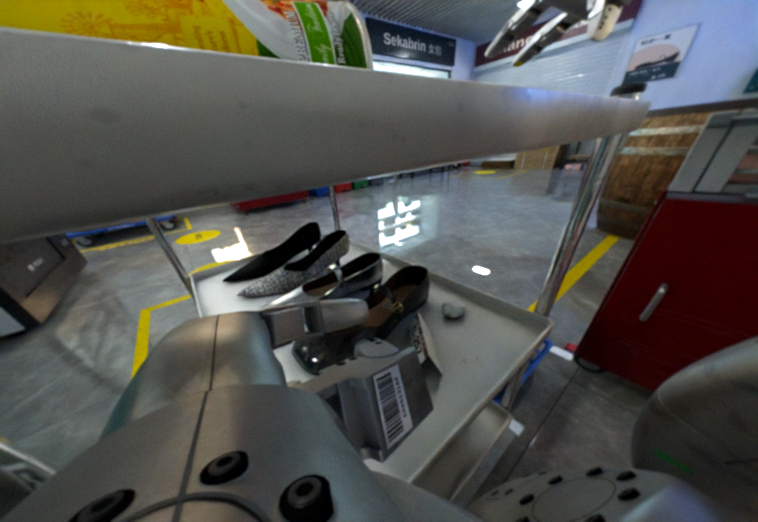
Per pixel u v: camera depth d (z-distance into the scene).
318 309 0.150
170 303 1.237
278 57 0.077
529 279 1.172
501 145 0.084
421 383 0.092
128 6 0.067
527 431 0.579
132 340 0.999
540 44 0.394
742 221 0.382
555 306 0.978
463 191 3.202
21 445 0.645
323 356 0.298
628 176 1.379
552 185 3.093
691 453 0.203
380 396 0.076
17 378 0.861
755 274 0.391
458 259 1.425
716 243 0.409
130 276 1.584
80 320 1.164
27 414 0.728
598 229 1.665
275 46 0.076
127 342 0.990
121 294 1.369
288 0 0.082
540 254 1.399
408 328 0.346
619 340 0.571
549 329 0.311
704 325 0.456
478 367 0.289
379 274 0.462
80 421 0.694
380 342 0.117
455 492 0.360
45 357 0.948
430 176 4.788
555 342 0.813
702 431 0.191
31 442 0.650
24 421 0.708
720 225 0.399
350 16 0.084
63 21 0.062
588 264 1.254
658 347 0.521
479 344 0.321
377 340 0.125
